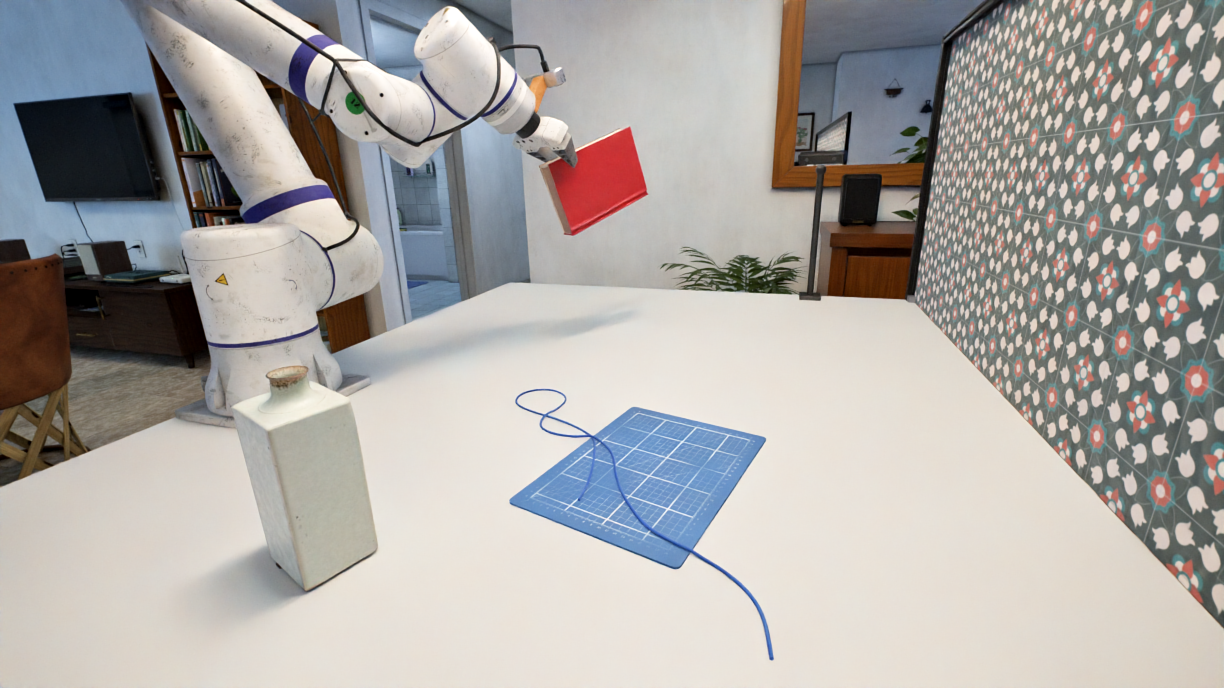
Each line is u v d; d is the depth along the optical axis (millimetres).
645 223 2604
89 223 3732
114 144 3337
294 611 466
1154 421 522
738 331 1250
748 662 407
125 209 3591
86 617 465
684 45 2327
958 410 819
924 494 611
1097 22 672
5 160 3791
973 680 389
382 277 3185
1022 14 900
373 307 3231
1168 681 385
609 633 436
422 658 417
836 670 399
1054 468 657
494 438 766
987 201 997
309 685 397
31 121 3486
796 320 1330
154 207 3510
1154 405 523
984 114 1045
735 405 855
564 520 576
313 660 418
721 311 1432
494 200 4607
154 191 3356
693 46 2318
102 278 3354
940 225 1287
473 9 4055
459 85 849
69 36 3296
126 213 3600
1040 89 814
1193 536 464
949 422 781
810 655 412
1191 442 474
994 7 1017
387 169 3293
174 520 596
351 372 1043
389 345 1208
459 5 3935
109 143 3346
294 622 454
